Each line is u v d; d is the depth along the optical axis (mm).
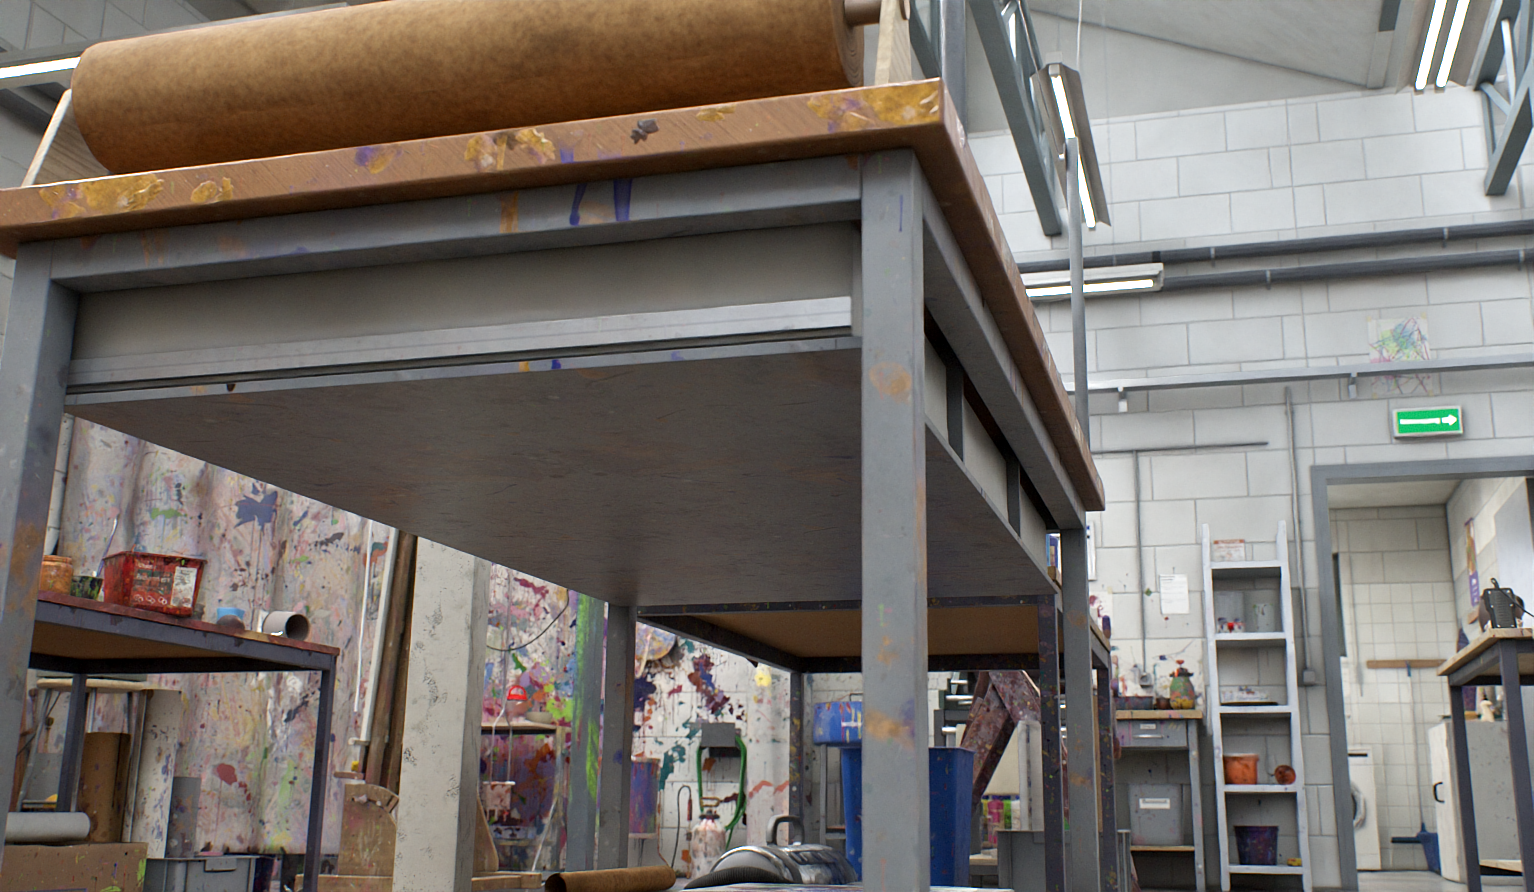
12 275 6472
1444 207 8230
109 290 1378
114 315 1392
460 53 1296
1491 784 8647
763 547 2044
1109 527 8290
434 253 1279
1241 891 7367
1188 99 8778
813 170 1175
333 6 5165
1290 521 8043
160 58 1380
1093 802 2345
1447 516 11606
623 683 2598
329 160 1265
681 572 2261
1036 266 8654
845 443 1472
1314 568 7951
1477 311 8050
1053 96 5684
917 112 1131
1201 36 8684
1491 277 8074
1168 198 8663
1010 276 1455
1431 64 5415
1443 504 11639
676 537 1978
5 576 1287
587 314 1260
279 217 1301
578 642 5740
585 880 2129
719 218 1198
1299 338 8266
